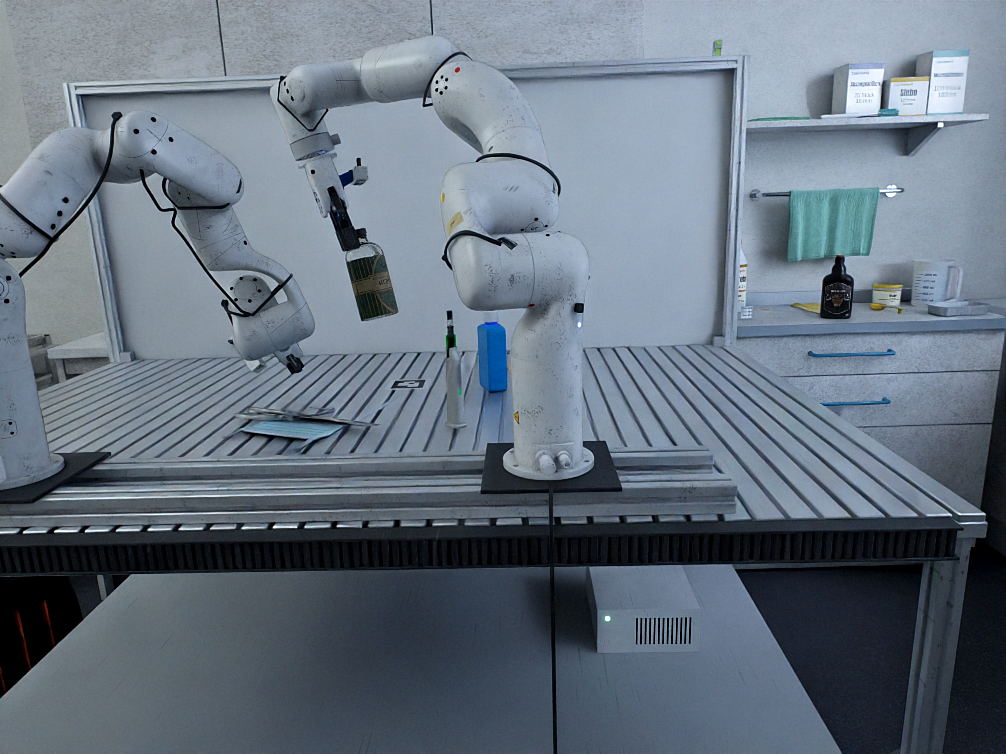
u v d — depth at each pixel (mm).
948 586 916
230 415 1407
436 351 1955
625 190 1838
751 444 1158
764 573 2341
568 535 859
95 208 1860
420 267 1900
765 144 2333
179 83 1781
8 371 928
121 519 917
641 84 1775
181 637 1705
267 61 1983
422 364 1806
